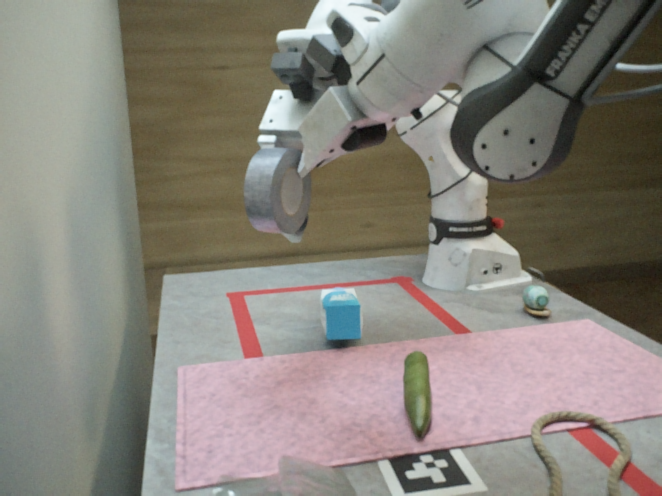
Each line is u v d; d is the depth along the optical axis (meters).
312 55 0.669
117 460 1.004
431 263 1.275
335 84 0.849
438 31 0.537
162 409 0.802
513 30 0.549
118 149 1.484
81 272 0.814
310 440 0.718
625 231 3.667
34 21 0.644
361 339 1.014
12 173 0.512
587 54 0.453
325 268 1.419
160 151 2.913
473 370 0.886
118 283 1.246
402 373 0.881
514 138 0.498
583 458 0.676
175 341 1.021
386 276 1.349
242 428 0.746
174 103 2.878
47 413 0.563
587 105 0.474
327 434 0.729
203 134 2.943
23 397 0.489
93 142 1.039
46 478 0.538
